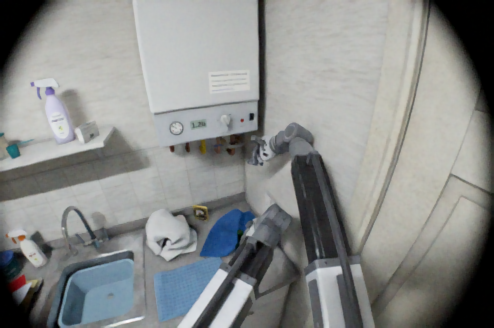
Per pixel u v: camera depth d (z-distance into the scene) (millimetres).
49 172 788
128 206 1024
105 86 755
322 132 547
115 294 905
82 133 623
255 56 658
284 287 882
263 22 670
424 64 265
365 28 343
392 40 289
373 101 378
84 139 633
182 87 616
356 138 443
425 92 277
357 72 395
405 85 294
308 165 466
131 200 1017
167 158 998
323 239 360
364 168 420
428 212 312
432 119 278
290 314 1026
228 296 356
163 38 530
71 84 694
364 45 359
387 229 406
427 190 309
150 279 815
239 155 1156
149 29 505
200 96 650
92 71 709
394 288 414
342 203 530
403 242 370
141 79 801
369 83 375
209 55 602
